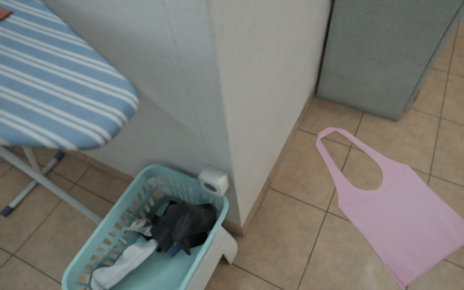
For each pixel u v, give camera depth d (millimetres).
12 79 421
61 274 1127
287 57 882
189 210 815
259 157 993
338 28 1219
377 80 1318
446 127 1411
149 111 751
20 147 1467
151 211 989
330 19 1277
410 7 1037
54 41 465
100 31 589
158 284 883
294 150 1382
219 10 457
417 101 1506
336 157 1351
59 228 1228
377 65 1264
